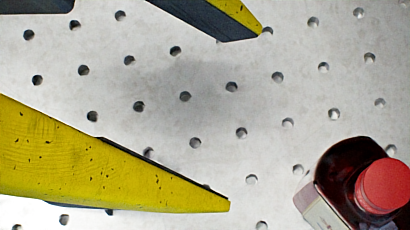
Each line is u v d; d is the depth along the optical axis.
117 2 0.665
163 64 0.659
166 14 0.663
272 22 0.662
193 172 0.650
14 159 0.369
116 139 0.653
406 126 0.653
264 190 0.649
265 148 0.652
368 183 0.471
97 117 0.667
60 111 0.656
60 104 0.656
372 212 0.497
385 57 0.659
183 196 0.426
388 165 0.472
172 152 0.652
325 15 0.663
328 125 0.654
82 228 0.646
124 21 0.663
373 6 0.663
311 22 0.674
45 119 0.380
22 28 0.663
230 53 0.660
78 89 0.658
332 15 0.663
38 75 0.661
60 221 0.656
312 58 0.659
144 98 0.657
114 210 0.660
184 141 0.653
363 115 0.654
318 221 0.594
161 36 0.662
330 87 0.657
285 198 0.648
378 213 0.495
